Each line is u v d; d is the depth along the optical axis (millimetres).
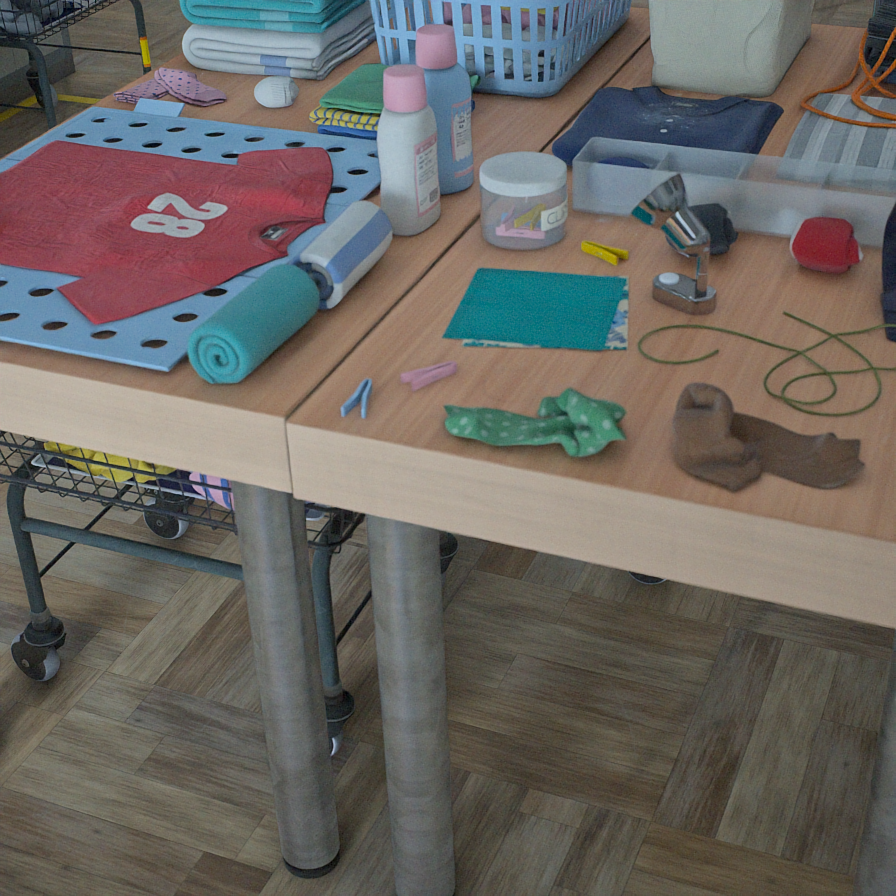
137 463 2102
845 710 2262
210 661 2408
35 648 2314
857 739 2209
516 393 1563
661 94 2285
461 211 1966
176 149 2155
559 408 1498
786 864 2013
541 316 1702
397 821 1868
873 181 1994
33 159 2126
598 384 1573
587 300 1732
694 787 2138
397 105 1828
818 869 2004
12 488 2173
